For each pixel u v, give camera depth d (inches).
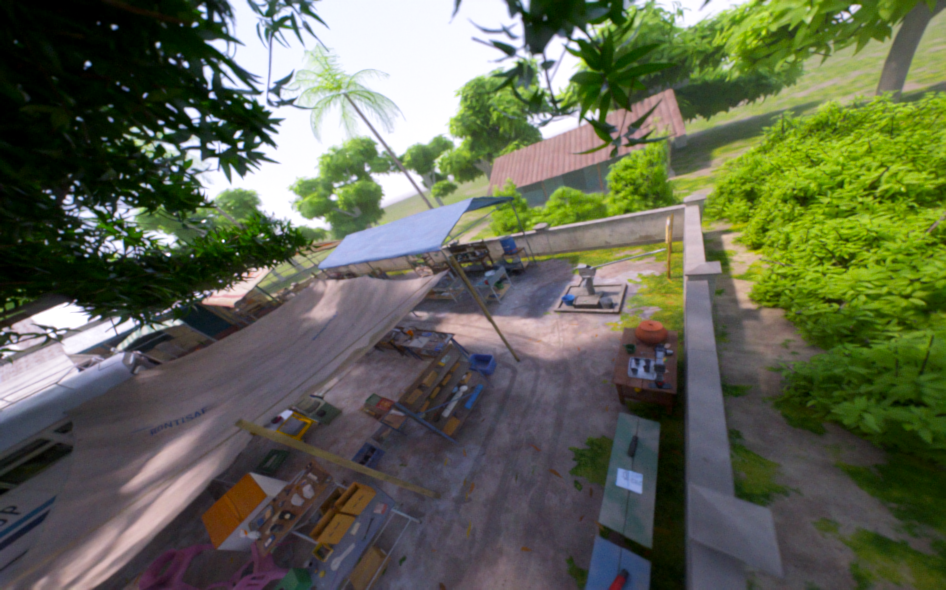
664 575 79.98
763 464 94.09
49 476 144.05
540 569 90.57
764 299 150.69
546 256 324.76
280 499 121.11
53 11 53.08
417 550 107.68
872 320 107.21
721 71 532.66
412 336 212.15
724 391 119.19
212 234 197.93
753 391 115.67
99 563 76.95
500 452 131.07
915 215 126.92
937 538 70.06
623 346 127.60
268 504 120.80
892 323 104.76
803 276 133.80
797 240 135.61
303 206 861.98
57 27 50.98
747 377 121.58
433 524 113.84
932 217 107.34
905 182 121.30
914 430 74.44
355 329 154.91
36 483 141.14
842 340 113.64
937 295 101.02
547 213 375.75
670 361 113.62
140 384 159.82
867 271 109.51
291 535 131.52
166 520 67.96
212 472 86.27
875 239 114.73
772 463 93.52
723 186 244.30
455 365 149.91
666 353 105.82
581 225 275.53
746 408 110.91
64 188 78.46
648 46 60.17
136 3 61.12
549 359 173.89
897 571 67.96
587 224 271.79
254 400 131.36
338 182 1052.32
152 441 130.14
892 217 131.51
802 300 128.31
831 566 71.81
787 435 98.80
